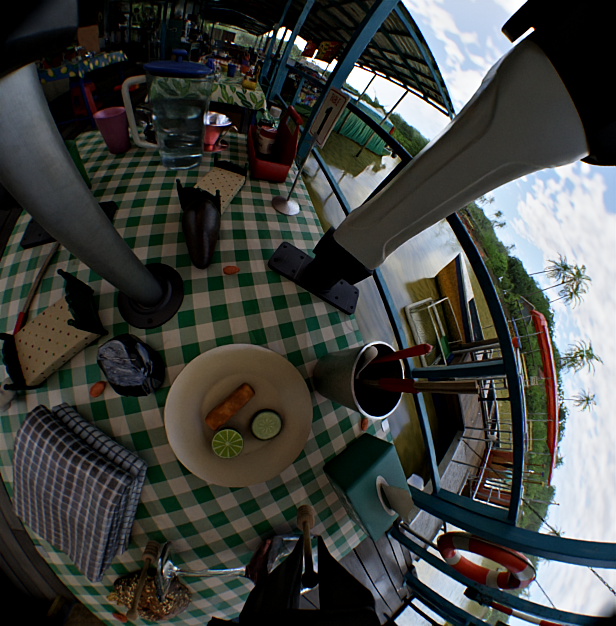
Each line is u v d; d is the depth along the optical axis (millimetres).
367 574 513
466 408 1992
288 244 303
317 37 2311
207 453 138
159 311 168
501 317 361
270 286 269
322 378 221
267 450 176
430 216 98
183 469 122
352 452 218
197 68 87
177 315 183
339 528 168
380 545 679
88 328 91
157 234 190
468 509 363
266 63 1453
